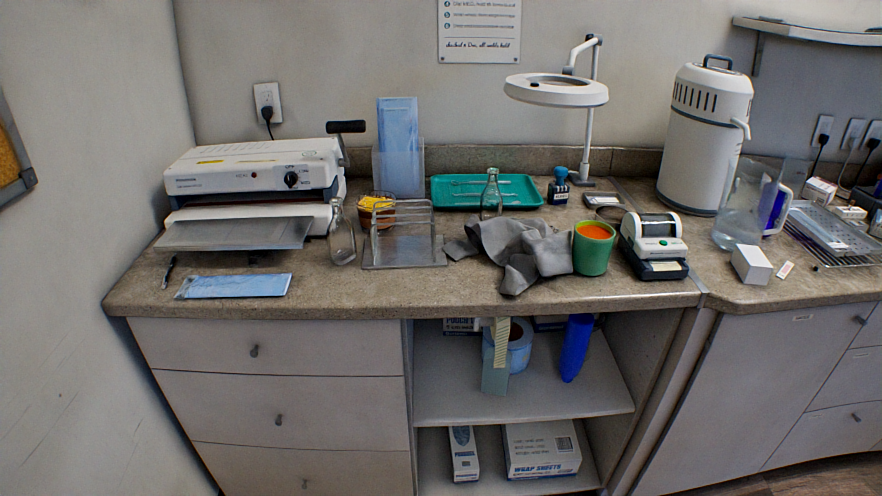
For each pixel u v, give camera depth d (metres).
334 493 1.204
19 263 0.584
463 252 0.932
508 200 1.157
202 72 1.136
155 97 1.005
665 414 1.016
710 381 0.935
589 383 1.162
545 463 1.262
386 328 0.869
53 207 0.666
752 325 0.847
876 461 1.304
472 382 1.181
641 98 1.206
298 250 0.966
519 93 0.799
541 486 1.287
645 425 1.057
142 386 0.934
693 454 1.107
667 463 1.118
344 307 0.809
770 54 1.114
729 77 0.910
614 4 1.069
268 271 0.898
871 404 1.076
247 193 1.079
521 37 1.122
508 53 1.143
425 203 1.154
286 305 0.808
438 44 1.128
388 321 0.859
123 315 0.815
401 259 0.922
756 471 1.226
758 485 1.286
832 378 0.985
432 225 0.868
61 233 0.689
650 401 1.040
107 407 0.790
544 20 1.097
